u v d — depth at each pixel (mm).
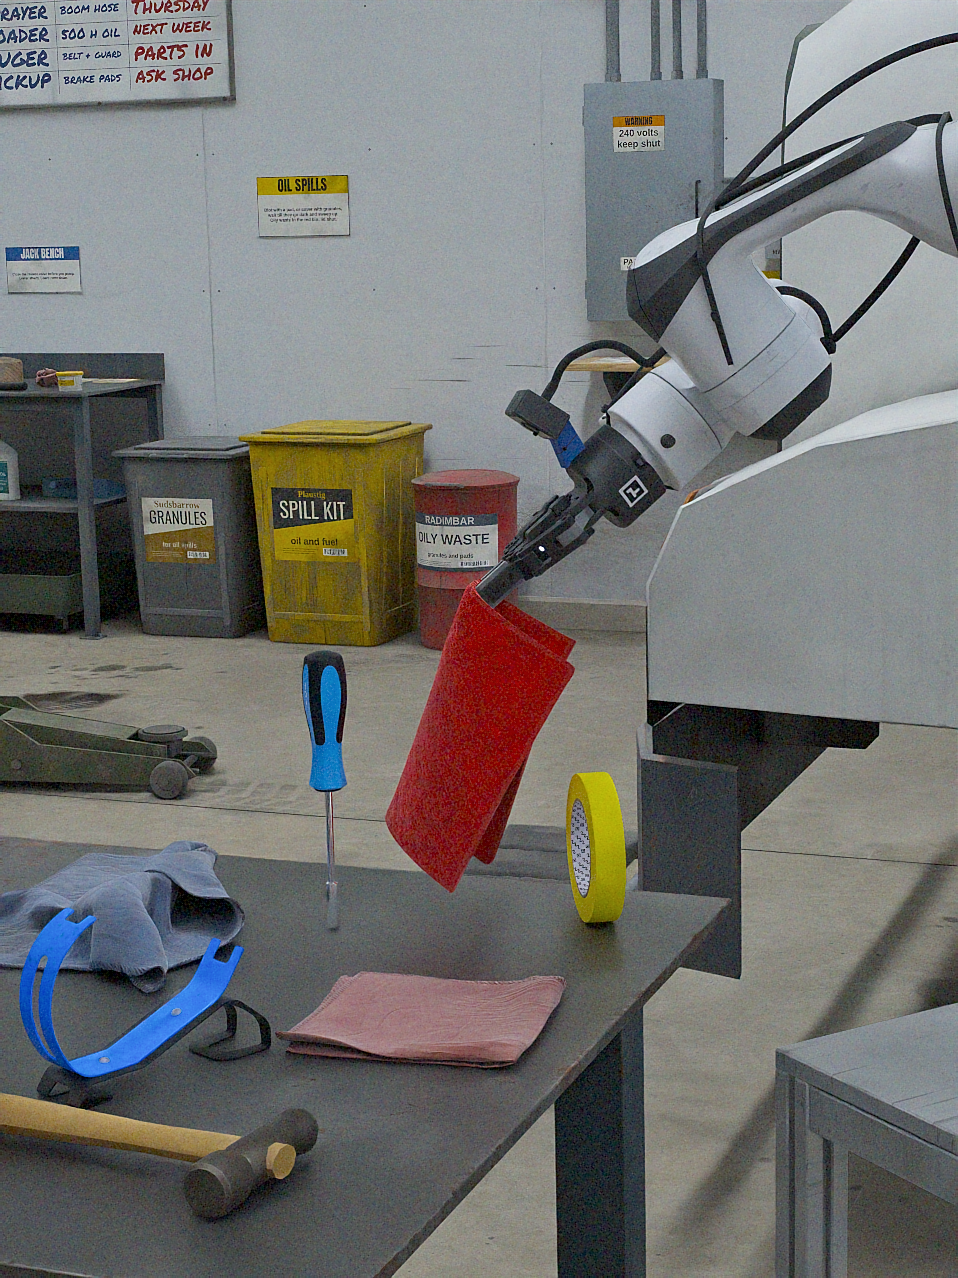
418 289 7991
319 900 2039
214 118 8144
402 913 1997
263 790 5936
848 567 2949
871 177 1755
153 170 8262
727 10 7450
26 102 8377
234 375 8295
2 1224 1411
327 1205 1426
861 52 3531
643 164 7509
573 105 7684
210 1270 1344
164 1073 1647
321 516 7713
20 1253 1372
